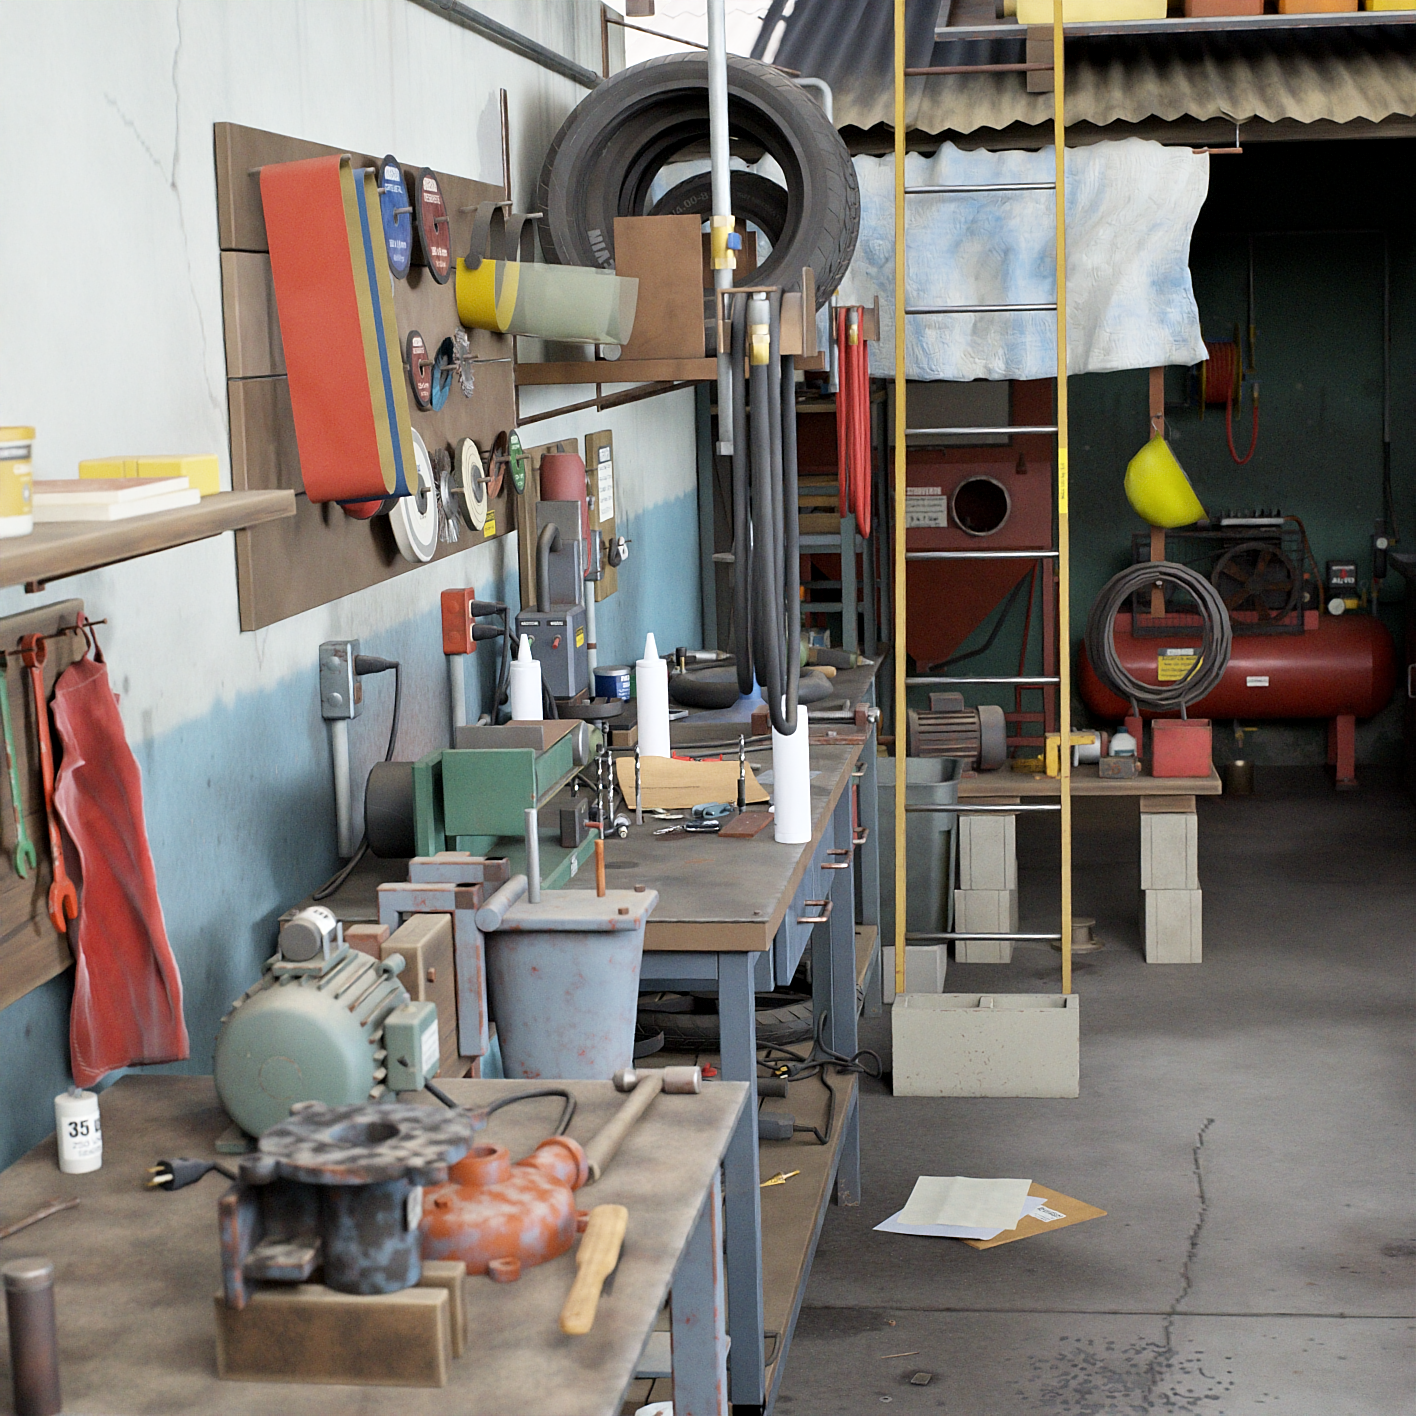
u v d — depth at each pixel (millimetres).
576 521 4526
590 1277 1950
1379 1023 5834
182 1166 2288
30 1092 2498
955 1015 5353
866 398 5838
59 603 2545
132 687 2788
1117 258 5841
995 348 5912
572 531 4530
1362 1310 4151
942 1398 3865
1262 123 5928
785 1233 3826
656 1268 2068
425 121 4100
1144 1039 5768
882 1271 4397
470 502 4091
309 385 3127
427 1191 2115
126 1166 2362
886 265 5908
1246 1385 3874
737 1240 3190
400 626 3921
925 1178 4871
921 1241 4536
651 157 5056
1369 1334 4051
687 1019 4932
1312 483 9074
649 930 3130
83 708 2528
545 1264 2084
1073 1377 3923
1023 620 9280
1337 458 9050
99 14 2701
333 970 2420
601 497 5511
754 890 3272
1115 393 9118
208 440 3044
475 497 4120
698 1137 2403
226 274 3082
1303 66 6131
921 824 6055
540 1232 2080
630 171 5064
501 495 4534
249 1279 1839
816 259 4686
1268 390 9046
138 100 2817
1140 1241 4501
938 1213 4653
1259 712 8804
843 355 5656
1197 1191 4750
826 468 8699
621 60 5945
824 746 4380
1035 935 5540
